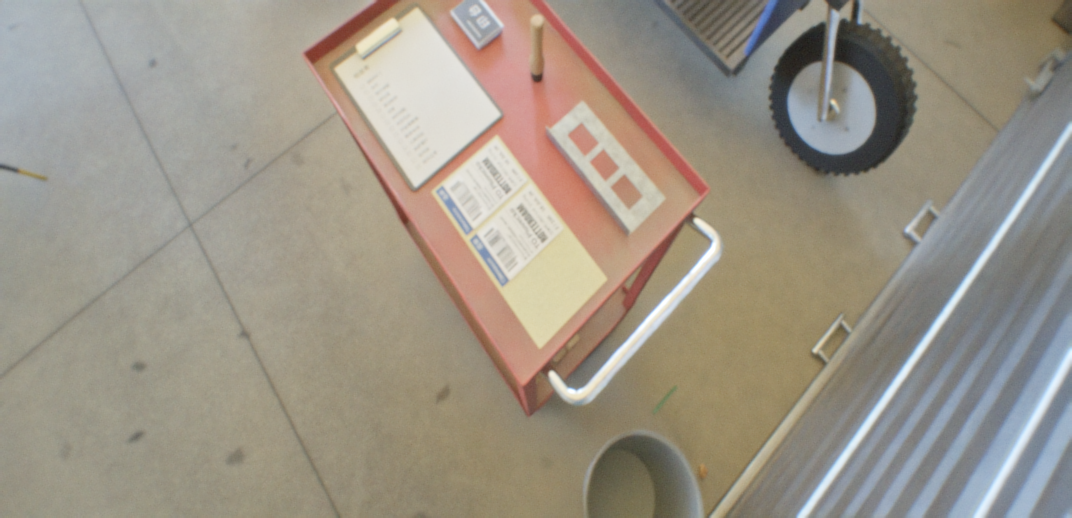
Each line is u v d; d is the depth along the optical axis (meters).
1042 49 1.929
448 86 0.863
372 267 1.611
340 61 0.879
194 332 1.538
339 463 1.423
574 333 0.708
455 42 0.899
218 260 1.613
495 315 0.739
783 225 1.673
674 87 1.846
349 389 1.488
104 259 1.611
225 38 1.898
